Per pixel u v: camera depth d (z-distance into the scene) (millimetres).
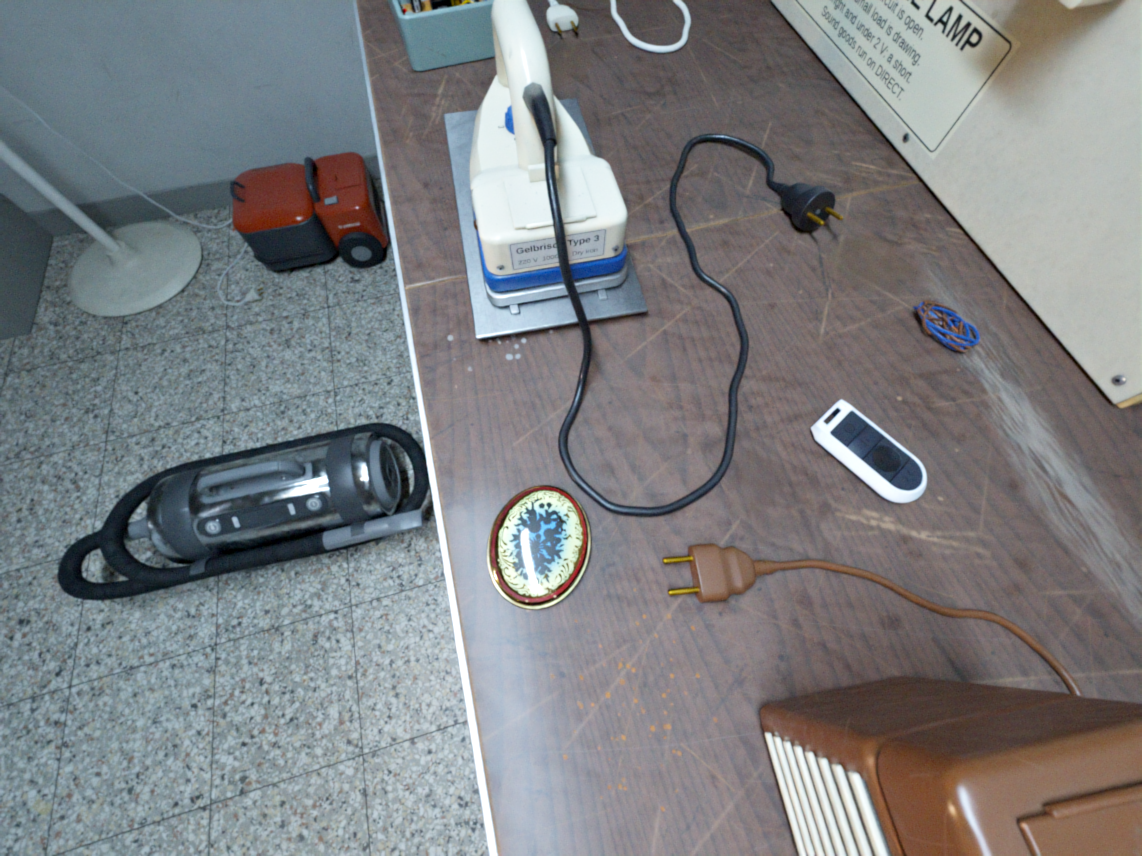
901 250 428
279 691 1043
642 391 365
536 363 375
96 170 1469
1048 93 351
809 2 539
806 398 363
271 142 1532
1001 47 372
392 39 562
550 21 559
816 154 481
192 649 1076
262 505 960
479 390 364
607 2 600
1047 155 361
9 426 1304
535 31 307
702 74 537
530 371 372
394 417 1324
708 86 528
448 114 485
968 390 367
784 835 253
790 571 309
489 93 400
